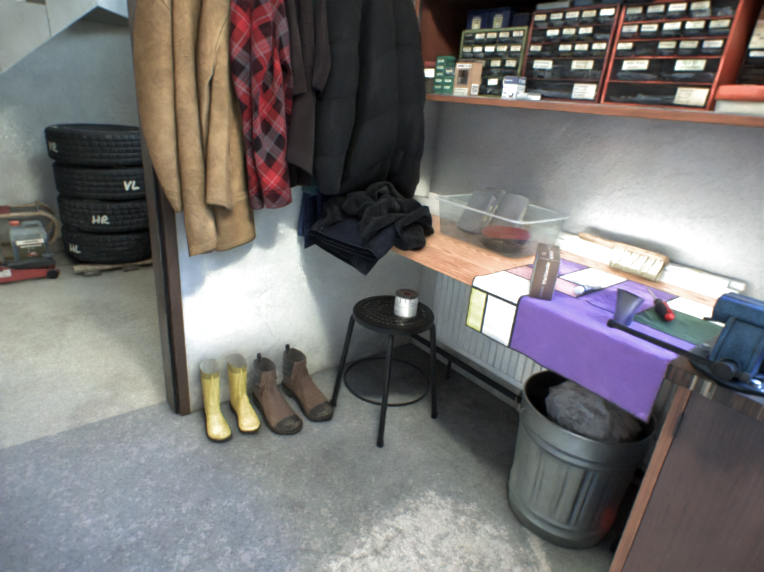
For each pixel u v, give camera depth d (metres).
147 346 2.249
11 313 2.445
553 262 1.150
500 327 1.255
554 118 1.657
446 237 1.679
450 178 2.083
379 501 1.494
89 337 2.284
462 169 2.021
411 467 1.643
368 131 1.569
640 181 1.470
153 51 1.289
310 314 2.019
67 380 1.952
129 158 2.893
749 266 1.288
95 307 2.582
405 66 1.585
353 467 1.622
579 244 1.603
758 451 0.816
